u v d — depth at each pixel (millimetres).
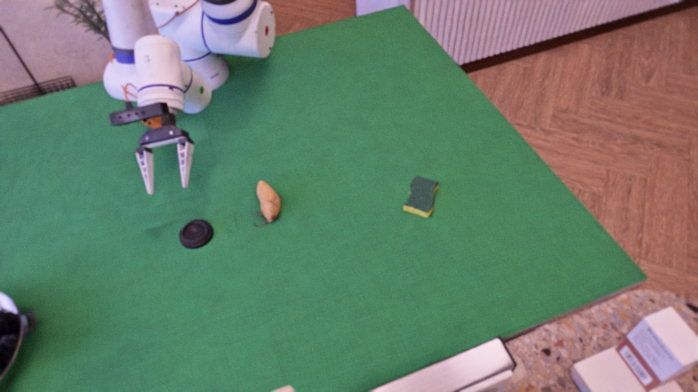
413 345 1062
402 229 1253
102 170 1425
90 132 1529
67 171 1428
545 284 1141
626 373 751
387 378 1021
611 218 2126
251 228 1274
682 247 2022
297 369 1040
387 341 1070
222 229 1276
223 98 1605
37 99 1642
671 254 2004
